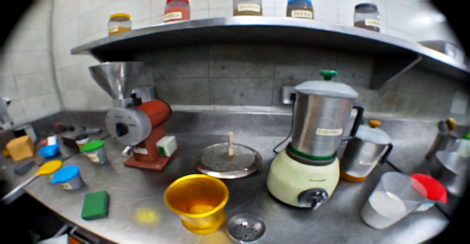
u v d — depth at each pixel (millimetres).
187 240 248
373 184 375
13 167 341
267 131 770
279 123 744
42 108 720
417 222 193
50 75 743
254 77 690
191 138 763
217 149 615
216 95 747
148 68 716
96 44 407
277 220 302
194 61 683
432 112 608
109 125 412
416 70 533
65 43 667
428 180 244
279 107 739
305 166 310
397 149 571
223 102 759
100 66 287
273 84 694
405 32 459
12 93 478
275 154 609
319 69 635
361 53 553
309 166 306
